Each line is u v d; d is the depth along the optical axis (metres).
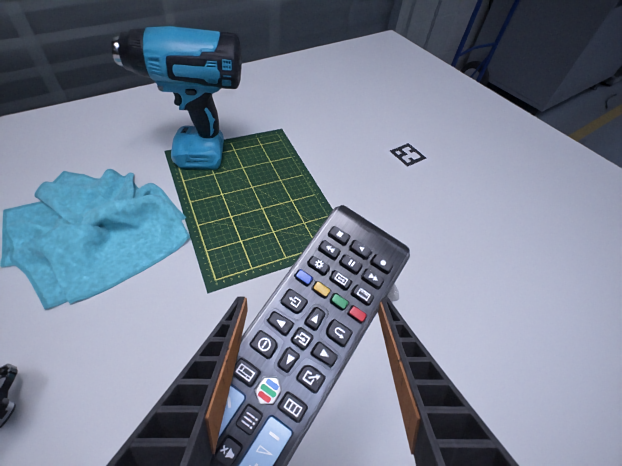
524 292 0.499
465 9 2.008
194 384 0.125
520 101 2.330
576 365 0.439
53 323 0.417
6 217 0.502
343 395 0.394
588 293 0.507
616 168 0.696
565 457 0.375
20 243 0.463
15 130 0.619
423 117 0.752
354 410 0.386
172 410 0.114
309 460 0.354
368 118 0.733
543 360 0.439
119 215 0.472
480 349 0.441
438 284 0.495
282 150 0.643
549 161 0.693
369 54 0.912
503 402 0.404
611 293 0.511
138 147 0.619
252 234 0.519
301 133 0.683
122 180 0.562
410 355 0.149
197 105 0.522
